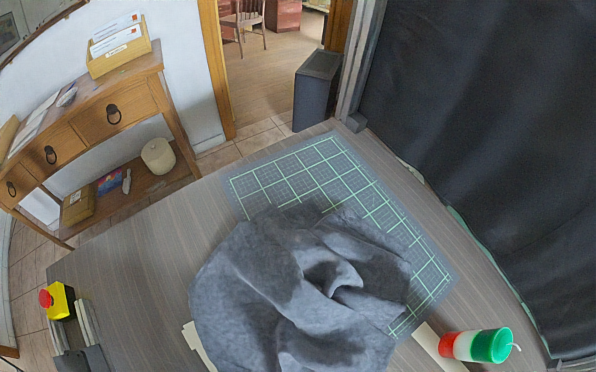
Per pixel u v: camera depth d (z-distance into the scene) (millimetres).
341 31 1240
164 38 724
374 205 401
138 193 896
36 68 338
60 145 437
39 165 391
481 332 171
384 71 409
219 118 1270
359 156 474
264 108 1671
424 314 272
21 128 349
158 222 348
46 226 825
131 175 955
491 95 241
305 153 469
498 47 193
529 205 228
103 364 137
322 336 246
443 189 405
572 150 131
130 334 212
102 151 872
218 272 306
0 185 234
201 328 233
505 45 180
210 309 260
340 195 411
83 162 812
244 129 1513
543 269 201
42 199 669
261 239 322
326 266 291
